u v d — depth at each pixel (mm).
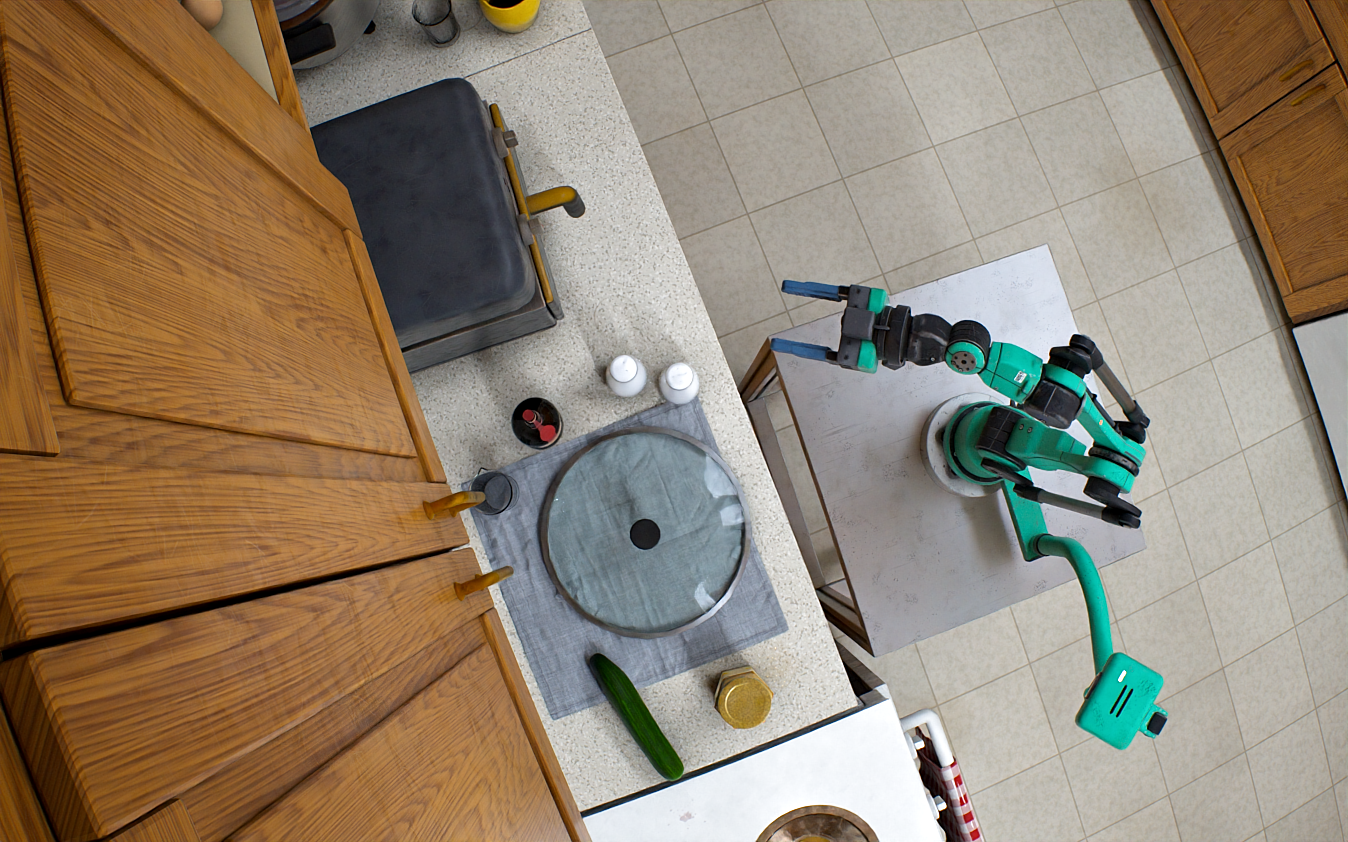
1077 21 2468
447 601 812
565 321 1494
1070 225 2432
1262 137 2132
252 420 541
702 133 2444
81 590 309
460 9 1526
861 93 2452
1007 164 2441
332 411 702
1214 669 2360
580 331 1493
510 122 1513
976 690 2359
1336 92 1805
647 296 1496
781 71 2455
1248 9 1989
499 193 1208
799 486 2391
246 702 401
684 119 2447
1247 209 2310
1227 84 2194
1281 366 2410
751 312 2416
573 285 1497
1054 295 1587
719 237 2428
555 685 1459
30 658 269
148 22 554
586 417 1485
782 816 1447
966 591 1557
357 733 530
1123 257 2427
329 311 789
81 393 359
